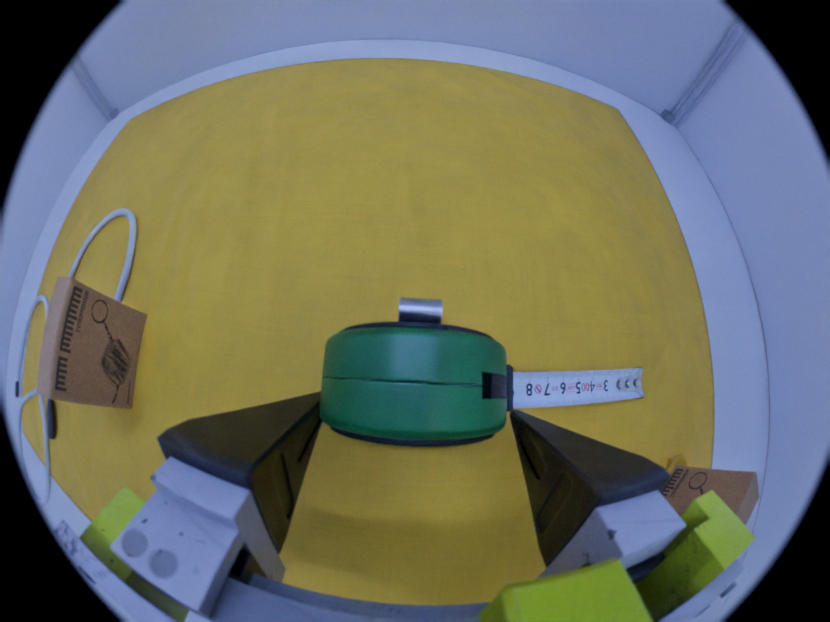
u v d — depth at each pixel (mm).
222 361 127
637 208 186
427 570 102
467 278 152
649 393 137
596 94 258
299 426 67
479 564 104
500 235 162
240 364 128
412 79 219
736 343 157
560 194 179
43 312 111
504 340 142
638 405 135
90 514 67
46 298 113
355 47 250
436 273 151
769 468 106
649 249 173
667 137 255
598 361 142
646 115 268
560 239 166
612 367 141
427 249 155
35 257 128
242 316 136
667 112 265
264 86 213
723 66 122
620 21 165
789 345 121
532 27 222
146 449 103
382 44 255
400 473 118
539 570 102
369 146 180
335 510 110
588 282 157
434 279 150
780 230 129
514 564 104
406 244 156
